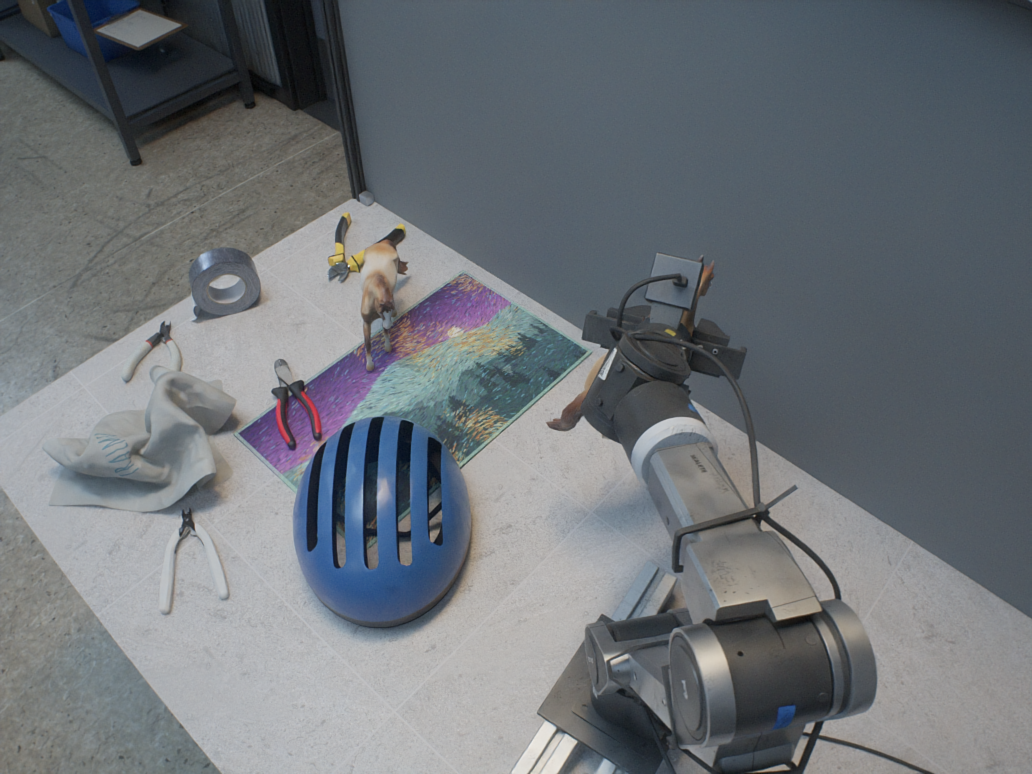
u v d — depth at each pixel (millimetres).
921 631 852
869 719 789
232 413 1037
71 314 2232
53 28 3016
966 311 701
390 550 789
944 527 877
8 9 3267
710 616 393
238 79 2847
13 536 1758
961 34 563
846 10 614
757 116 736
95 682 1546
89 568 886
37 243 2441
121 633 836
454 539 839
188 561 896
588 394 591
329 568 796
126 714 1508
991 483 793
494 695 805
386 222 1299
